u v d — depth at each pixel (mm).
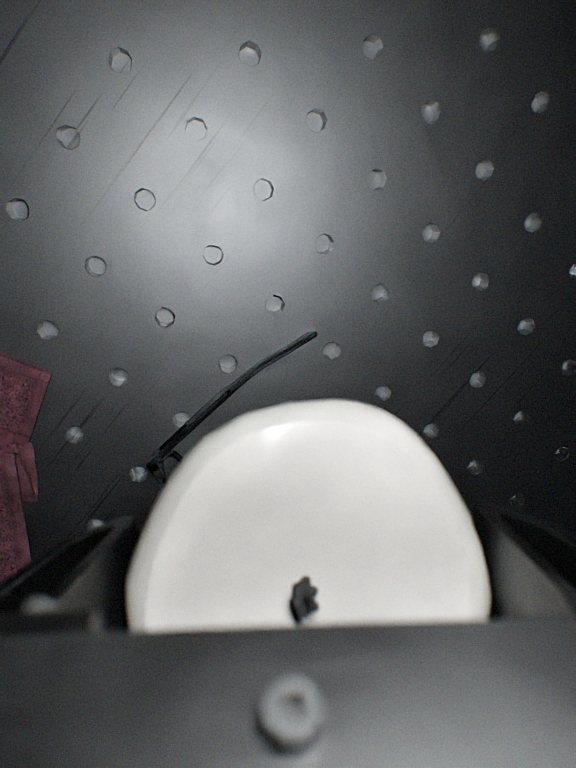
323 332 372
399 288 370
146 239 335
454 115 341
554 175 363
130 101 311
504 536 100
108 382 360
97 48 301
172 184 328
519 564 93
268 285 356
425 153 345
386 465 99
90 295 340
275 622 105
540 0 328
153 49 305
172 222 334
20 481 356
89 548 110
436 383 398
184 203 332
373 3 315
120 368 358
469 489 432
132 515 393
